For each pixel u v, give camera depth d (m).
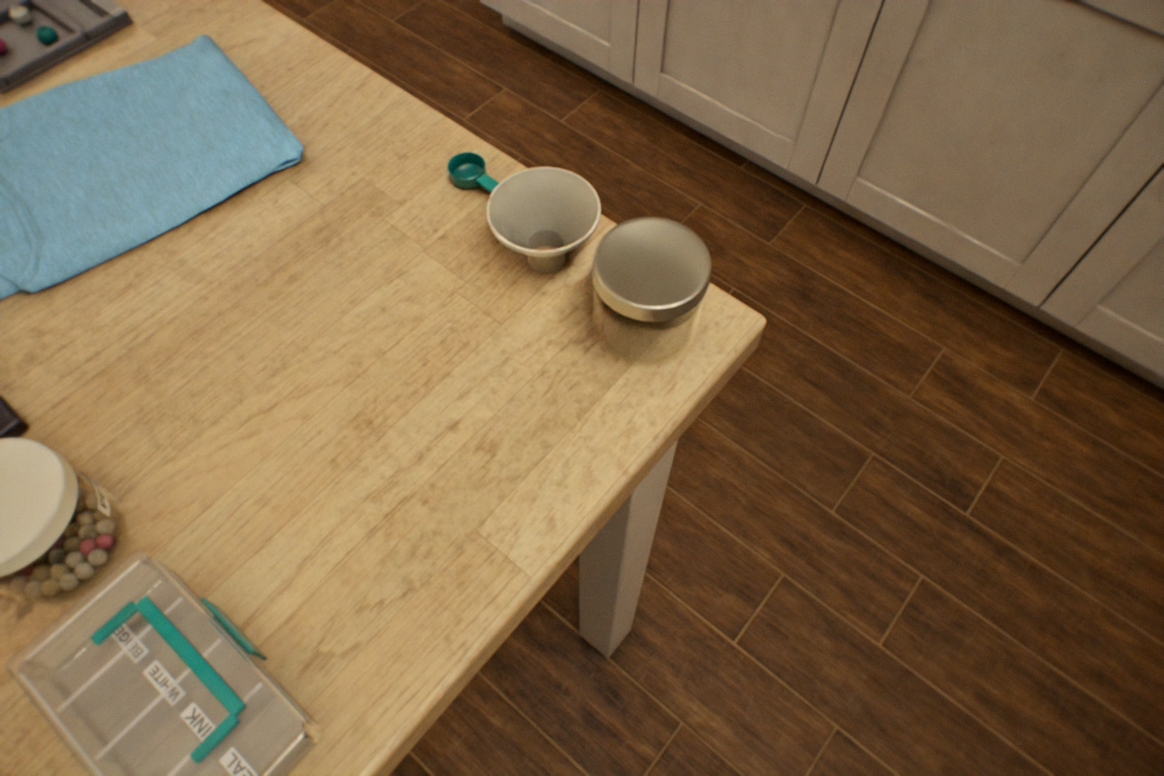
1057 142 1.259
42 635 0.401
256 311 0.506
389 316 0.505
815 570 1.333
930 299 1.627
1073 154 1.255
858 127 1.481
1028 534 1.367
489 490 0.443
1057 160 1.279
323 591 0.414
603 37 1.779
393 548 0.426
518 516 0.435
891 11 1.285
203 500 0.440
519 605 0.413
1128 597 1.311
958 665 1.254
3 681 0.390
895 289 1.640
